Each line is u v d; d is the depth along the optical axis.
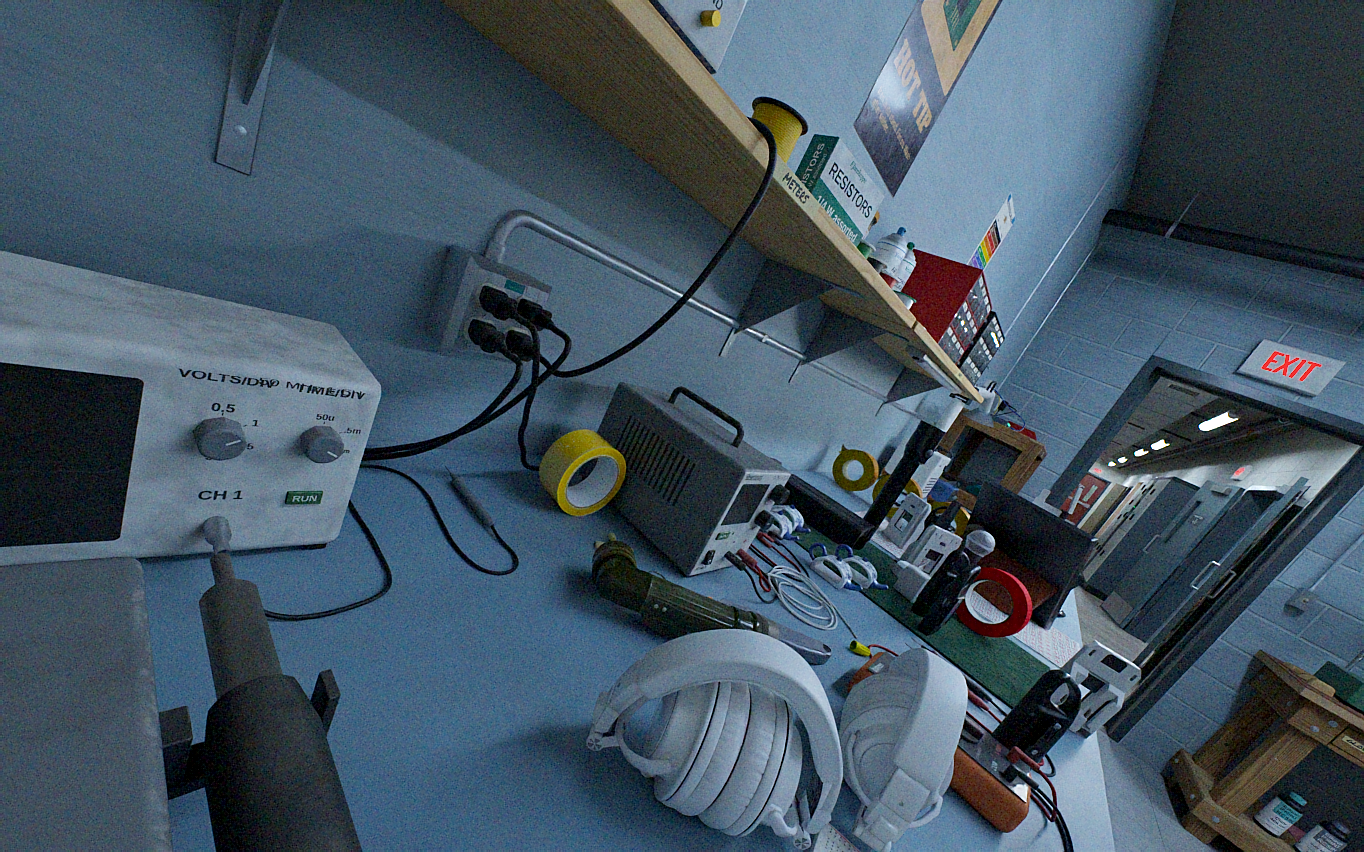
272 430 0.332
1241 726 2.538
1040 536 1.132
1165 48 1.911
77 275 0.309
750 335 1.006
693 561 0.615
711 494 0.604
